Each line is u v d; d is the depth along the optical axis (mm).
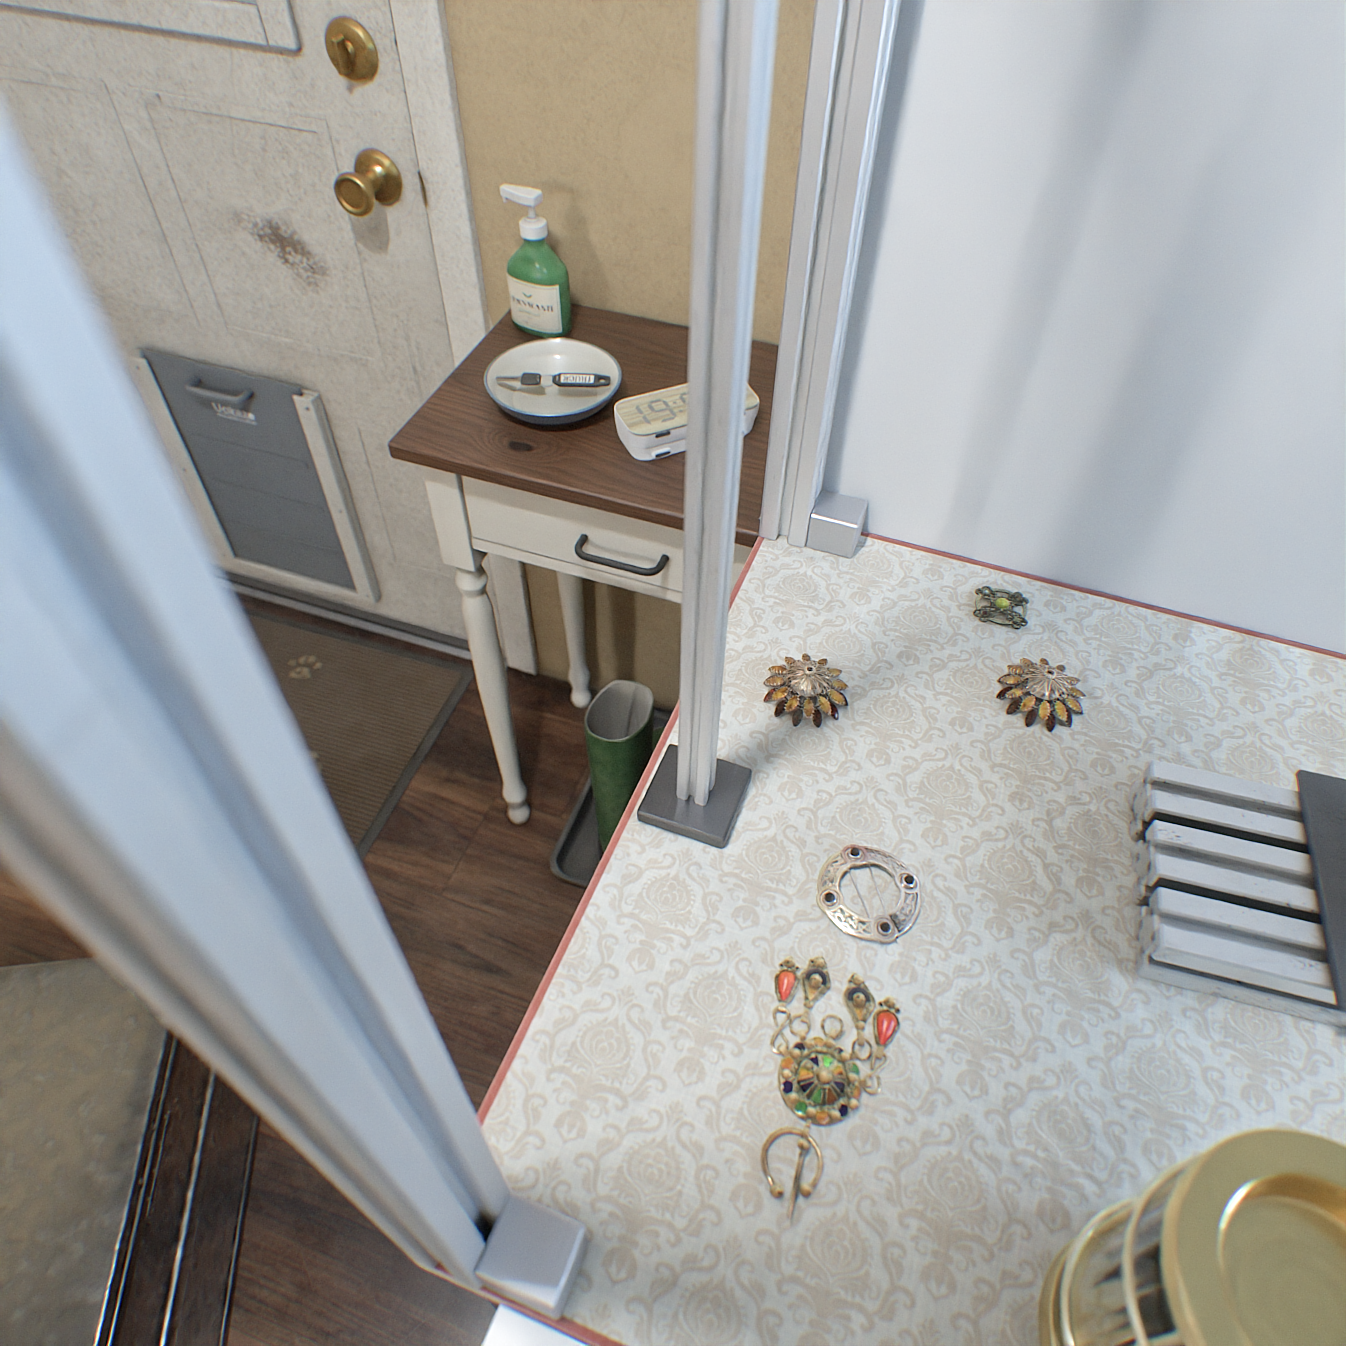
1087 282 614
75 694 133
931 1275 470
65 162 1367
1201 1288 330
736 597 769
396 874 1594
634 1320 456
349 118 1172
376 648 1912
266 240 1347
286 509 1750
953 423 719
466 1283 462
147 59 1206
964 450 732
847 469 783
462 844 1632
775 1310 459
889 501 790
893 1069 533
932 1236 481
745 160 325
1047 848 625
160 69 1210
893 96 578
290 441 1611
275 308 1432
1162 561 739
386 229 1268
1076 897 603
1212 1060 539
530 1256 441
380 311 1370
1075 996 562
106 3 1156
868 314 682
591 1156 501
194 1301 1110
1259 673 726
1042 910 597
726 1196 491
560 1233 447
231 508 1805
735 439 424
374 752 1745
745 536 968
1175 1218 344
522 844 1634
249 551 1887
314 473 1650
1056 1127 515
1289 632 744
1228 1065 538
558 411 1079
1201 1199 348
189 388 1551
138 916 169
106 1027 1079
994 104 563
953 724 690
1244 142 533
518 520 1103
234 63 1170
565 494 1011
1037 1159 504
